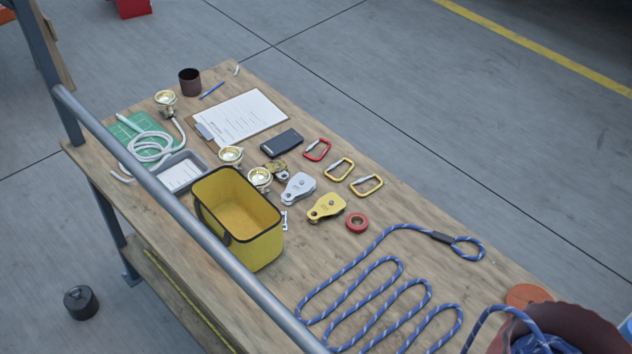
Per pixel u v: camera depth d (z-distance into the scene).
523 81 3.595
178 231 1.624
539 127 3.289
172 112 1.962
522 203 2.874
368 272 1.535
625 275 2.586
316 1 4.214
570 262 2.628
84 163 1.801
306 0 4.220
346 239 1.621
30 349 2.258
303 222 1.660
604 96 3.511
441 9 4.185
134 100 3.354
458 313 1.454
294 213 1.682
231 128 1.930
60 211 2.752
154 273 2.221
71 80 3.361
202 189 1.584
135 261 2.257
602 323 0.958
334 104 3.381
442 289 1.514
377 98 3.433
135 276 2.481
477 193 2.913
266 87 2.100
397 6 4.197
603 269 2.606
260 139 1.902
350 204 1.713
